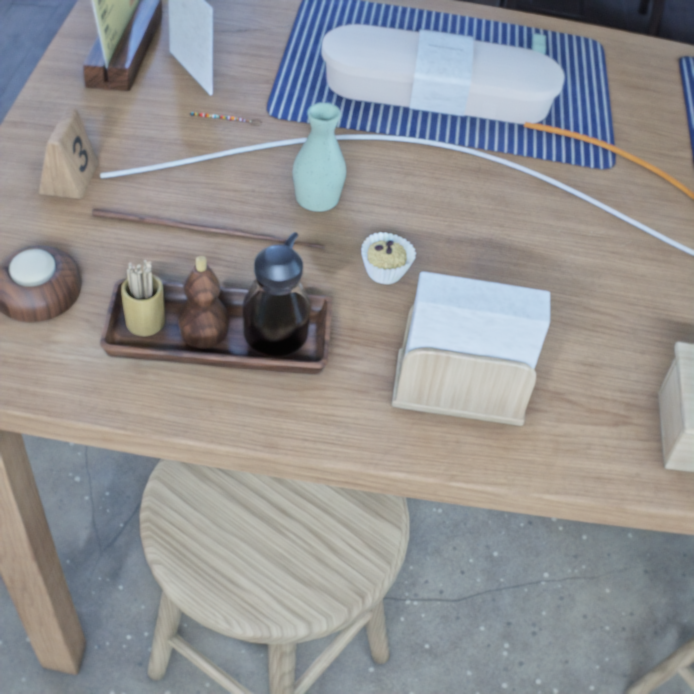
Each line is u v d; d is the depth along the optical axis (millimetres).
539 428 909
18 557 1174
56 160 1011
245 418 890
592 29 1349
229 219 1046
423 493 880
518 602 1588
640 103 1245
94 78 1159
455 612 1570
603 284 1032
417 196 1091
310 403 906
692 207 1124
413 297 997
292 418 894
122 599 1534
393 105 1186
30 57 2406
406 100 1178
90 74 1155
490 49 1189
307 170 1023
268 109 1165
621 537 1679
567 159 1153
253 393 908
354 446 881
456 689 1486
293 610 1078
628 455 897
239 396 905
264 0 1322
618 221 1096
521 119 1180
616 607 1593
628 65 1300
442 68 1140
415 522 1670
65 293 937
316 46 1253
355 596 1095
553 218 1089
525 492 865
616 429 915
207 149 1114
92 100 1157
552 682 1502
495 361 852
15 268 931
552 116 1201
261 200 1067
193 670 1471
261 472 887
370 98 1182
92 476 1671
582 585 1615
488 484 867
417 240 1048
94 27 1257
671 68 1308
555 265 1043
